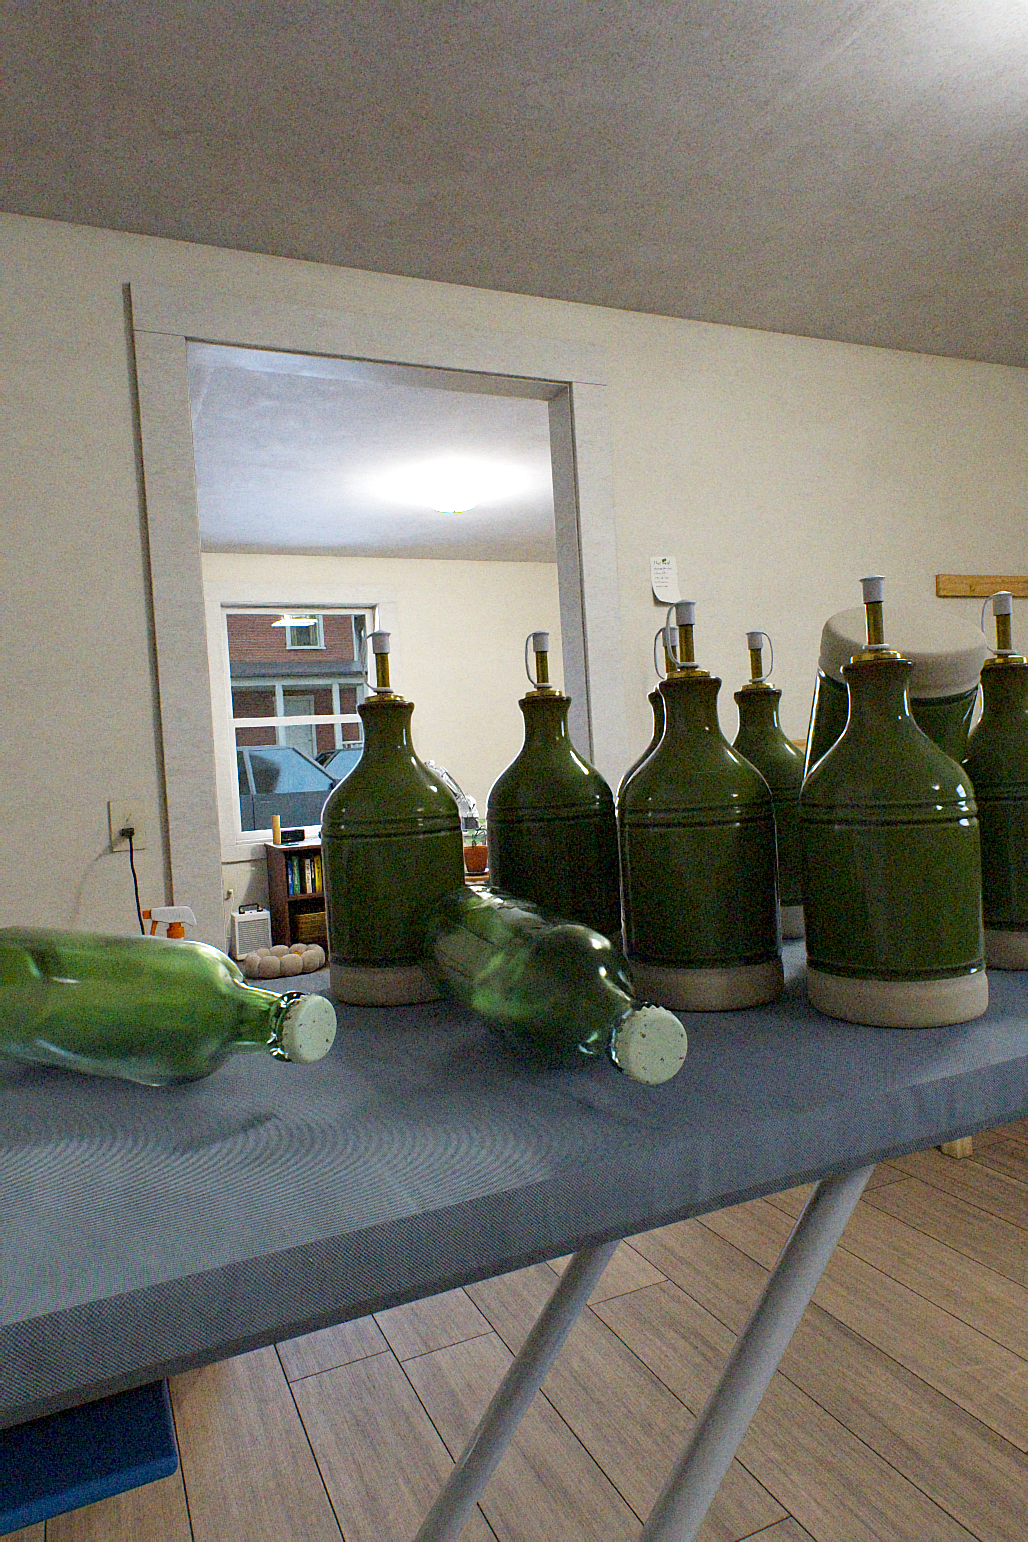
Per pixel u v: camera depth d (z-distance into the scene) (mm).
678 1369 1641
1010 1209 2116
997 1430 1465
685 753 530
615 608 2759
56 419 2194
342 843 569
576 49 1759
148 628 2268
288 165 2043
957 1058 423
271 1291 287
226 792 5591
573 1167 335
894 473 3217
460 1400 1596
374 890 562
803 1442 1460
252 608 5794
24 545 2165
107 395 2237
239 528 5062
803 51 1803
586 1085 416
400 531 5334
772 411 3014
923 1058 425
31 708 2167
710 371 2921
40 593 2177
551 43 1741
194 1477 1465
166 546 2268
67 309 2206
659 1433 1494
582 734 2770
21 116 1855
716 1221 2131
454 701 6187
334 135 1955
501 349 2622
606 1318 1797
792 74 1861
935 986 465
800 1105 379
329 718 5936
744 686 720
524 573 6396
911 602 3243
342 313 2444
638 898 532
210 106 1852
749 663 2971
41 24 1637
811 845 493
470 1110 395
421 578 6104
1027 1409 1506
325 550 5698
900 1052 435
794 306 2849
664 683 543
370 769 583
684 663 546
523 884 614
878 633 499
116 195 2116
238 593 5629
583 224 2335
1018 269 2716
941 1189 2222
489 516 5117
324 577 5853
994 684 589
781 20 1723
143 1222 315
